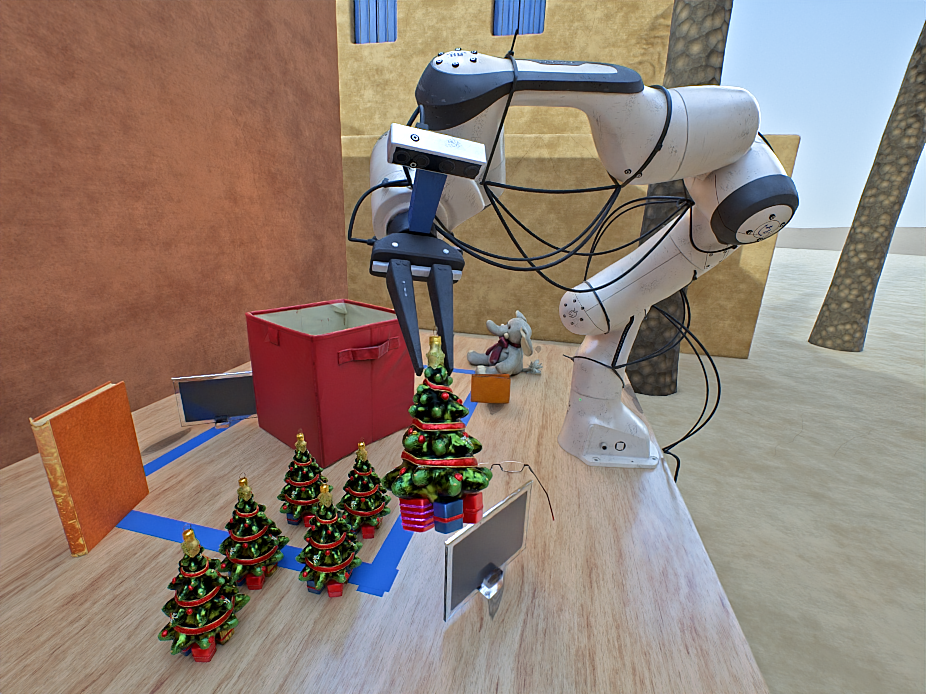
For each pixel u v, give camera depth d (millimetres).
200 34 1328
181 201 1325
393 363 900
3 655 442
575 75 430
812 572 1552
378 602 530
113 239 1128
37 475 752
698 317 4240
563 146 4077
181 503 697
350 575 562
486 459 868
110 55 1070
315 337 729
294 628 491
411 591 548
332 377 776
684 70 2693
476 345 1690
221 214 1491
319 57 1979
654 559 617
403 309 365
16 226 915
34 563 562
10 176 895
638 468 854
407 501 307
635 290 738
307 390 773
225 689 422
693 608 537
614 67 452
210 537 625
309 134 1963
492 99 425
